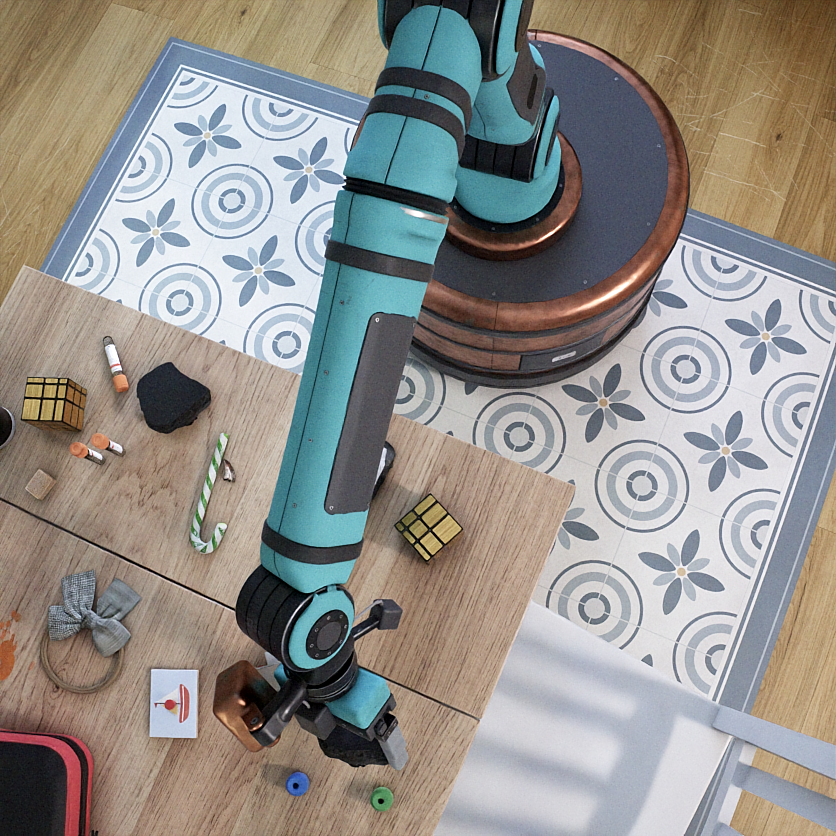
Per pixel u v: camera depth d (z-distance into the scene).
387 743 0.852
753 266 1.875
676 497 1.782
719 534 1.759
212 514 1.083
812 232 1.884
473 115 1.018
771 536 1.749
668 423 1.816
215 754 1.020
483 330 1.460
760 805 1.641
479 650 1.023
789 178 1.915
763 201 1.908
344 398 0.698
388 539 1.060
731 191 1.919
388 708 0.854
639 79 1.510
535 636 1.305
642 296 1.565
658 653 1.718
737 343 1.841
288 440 0.731
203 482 1.093
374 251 0.669
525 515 1.053
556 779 1.258
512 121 1.049
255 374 1.118
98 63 2.124
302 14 2.106
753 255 1.881
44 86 2.123
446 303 1.449
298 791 0.979
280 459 1.091
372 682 0.830
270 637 0.742
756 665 1.697
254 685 0.825
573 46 1.532
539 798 1.254
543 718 1.278
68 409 1.079
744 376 1.825
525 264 1.446
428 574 1.047
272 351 1.917
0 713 1.049
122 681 1.047
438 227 0.684
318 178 2.000
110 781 1.022
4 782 0.948
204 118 2.060
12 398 1.138
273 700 0.798
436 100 0.659
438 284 1.452
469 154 1.259
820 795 0.943
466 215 1.419
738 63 1.988
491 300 1.438
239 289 1.955
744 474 1.781
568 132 1.493
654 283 1.726
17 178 2.069
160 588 1.068
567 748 1.266
